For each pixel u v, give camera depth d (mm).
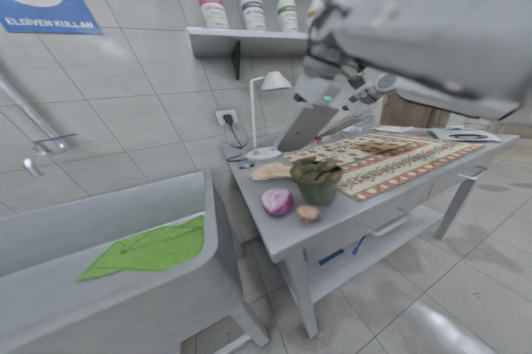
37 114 466
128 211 640
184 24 536
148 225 696
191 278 291
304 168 328
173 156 683
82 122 528
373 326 624
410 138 694
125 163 622
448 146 558
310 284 639
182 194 705
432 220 871
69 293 474
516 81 69
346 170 470
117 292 245
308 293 431
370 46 144
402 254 881
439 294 695
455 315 627
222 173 809
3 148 480
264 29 522
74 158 555
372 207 321
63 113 503
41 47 437
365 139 759
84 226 597
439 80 107
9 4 392
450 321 613
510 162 1682
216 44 492
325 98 263
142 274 505
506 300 652
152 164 662
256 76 694
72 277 523
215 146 741
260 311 710
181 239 626
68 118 511
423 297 692
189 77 599
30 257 566
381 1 126
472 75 84
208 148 731
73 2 429
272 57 691
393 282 758
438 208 1176
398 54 121
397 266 824
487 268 769
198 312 338
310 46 229
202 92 635
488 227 980
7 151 486
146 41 515
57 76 469
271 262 923
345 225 304
